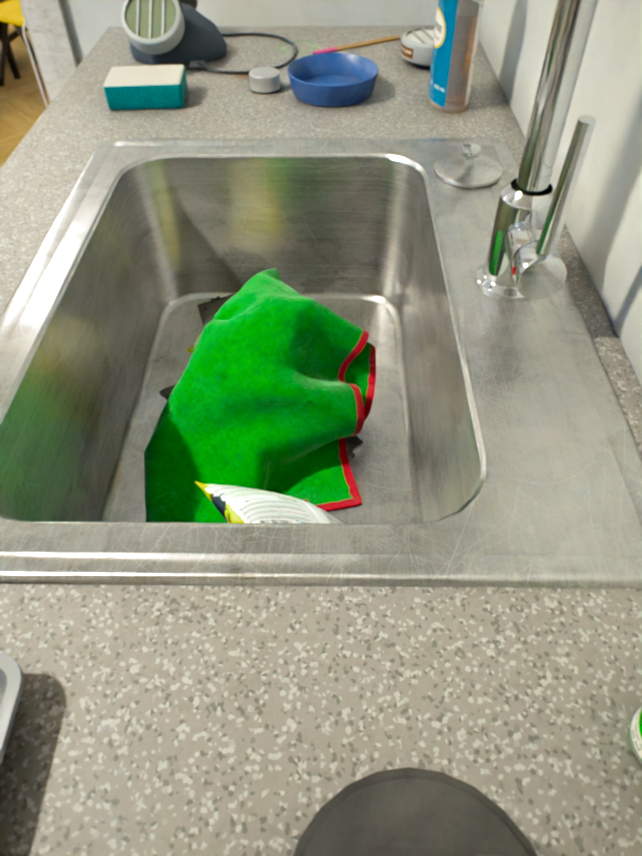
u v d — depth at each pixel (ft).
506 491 1.220
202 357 1.793
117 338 2.035
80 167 2.159
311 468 1.956
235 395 1.779
